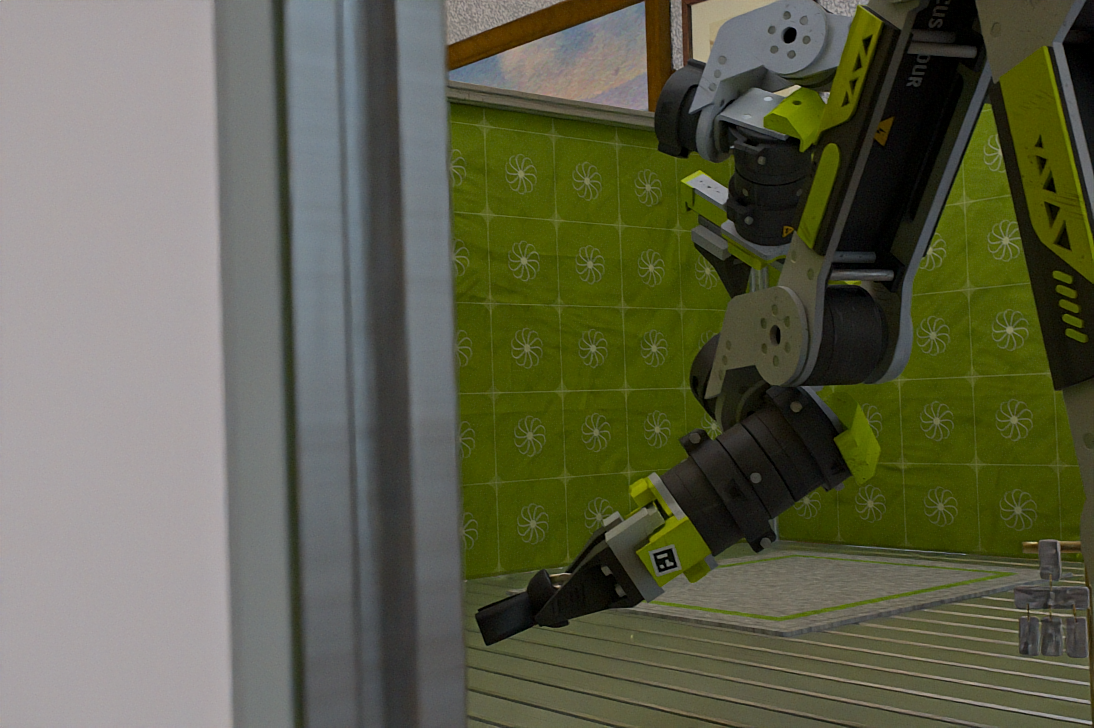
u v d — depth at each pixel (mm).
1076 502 1450
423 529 130
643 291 1672
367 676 130
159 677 130
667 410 1689
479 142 1519
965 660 939
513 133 1551
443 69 134
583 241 1612
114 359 138
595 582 729
